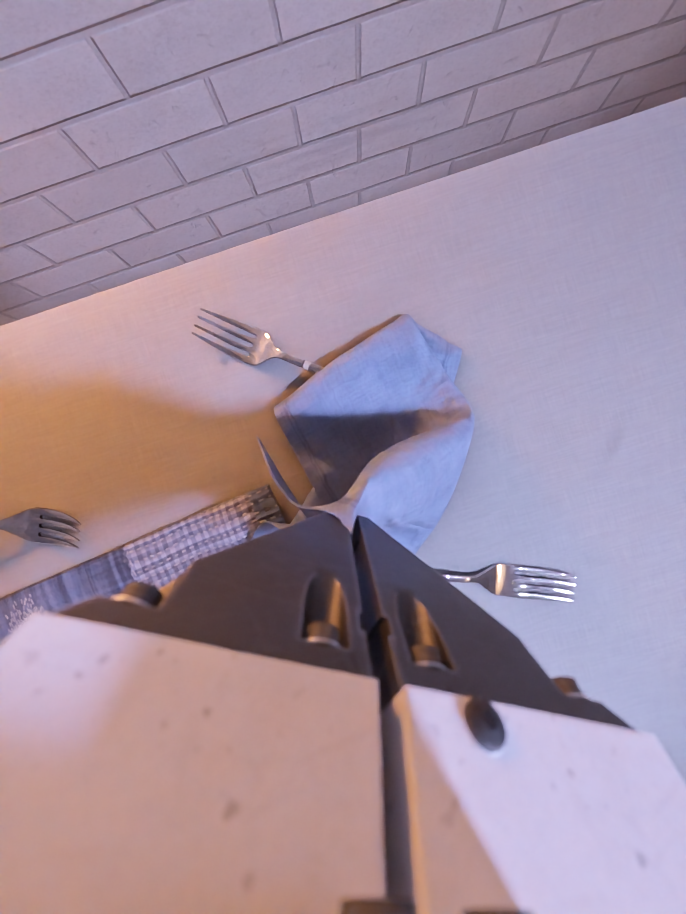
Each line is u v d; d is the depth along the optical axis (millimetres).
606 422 248
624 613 253
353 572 68
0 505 260
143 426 256
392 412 241
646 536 251
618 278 244
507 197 244
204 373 253
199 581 50
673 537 250
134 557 255
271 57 410
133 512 258
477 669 51
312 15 383
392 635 53
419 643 58
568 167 242
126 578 255
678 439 248
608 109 655
